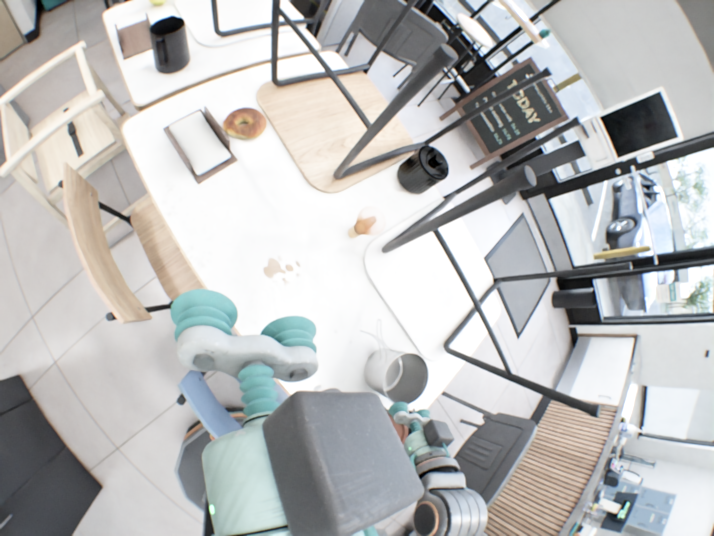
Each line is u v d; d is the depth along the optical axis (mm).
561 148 1541
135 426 866
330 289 593
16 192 605
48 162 432
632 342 1824
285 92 572
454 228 764
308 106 597
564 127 413
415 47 1026
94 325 839
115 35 354
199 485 765
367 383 595
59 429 649
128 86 397
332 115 624
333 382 574
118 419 830
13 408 439
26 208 650
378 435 61
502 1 999
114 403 836
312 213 591
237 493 52
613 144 1171
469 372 1754
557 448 1622
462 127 2024
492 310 827
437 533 183
